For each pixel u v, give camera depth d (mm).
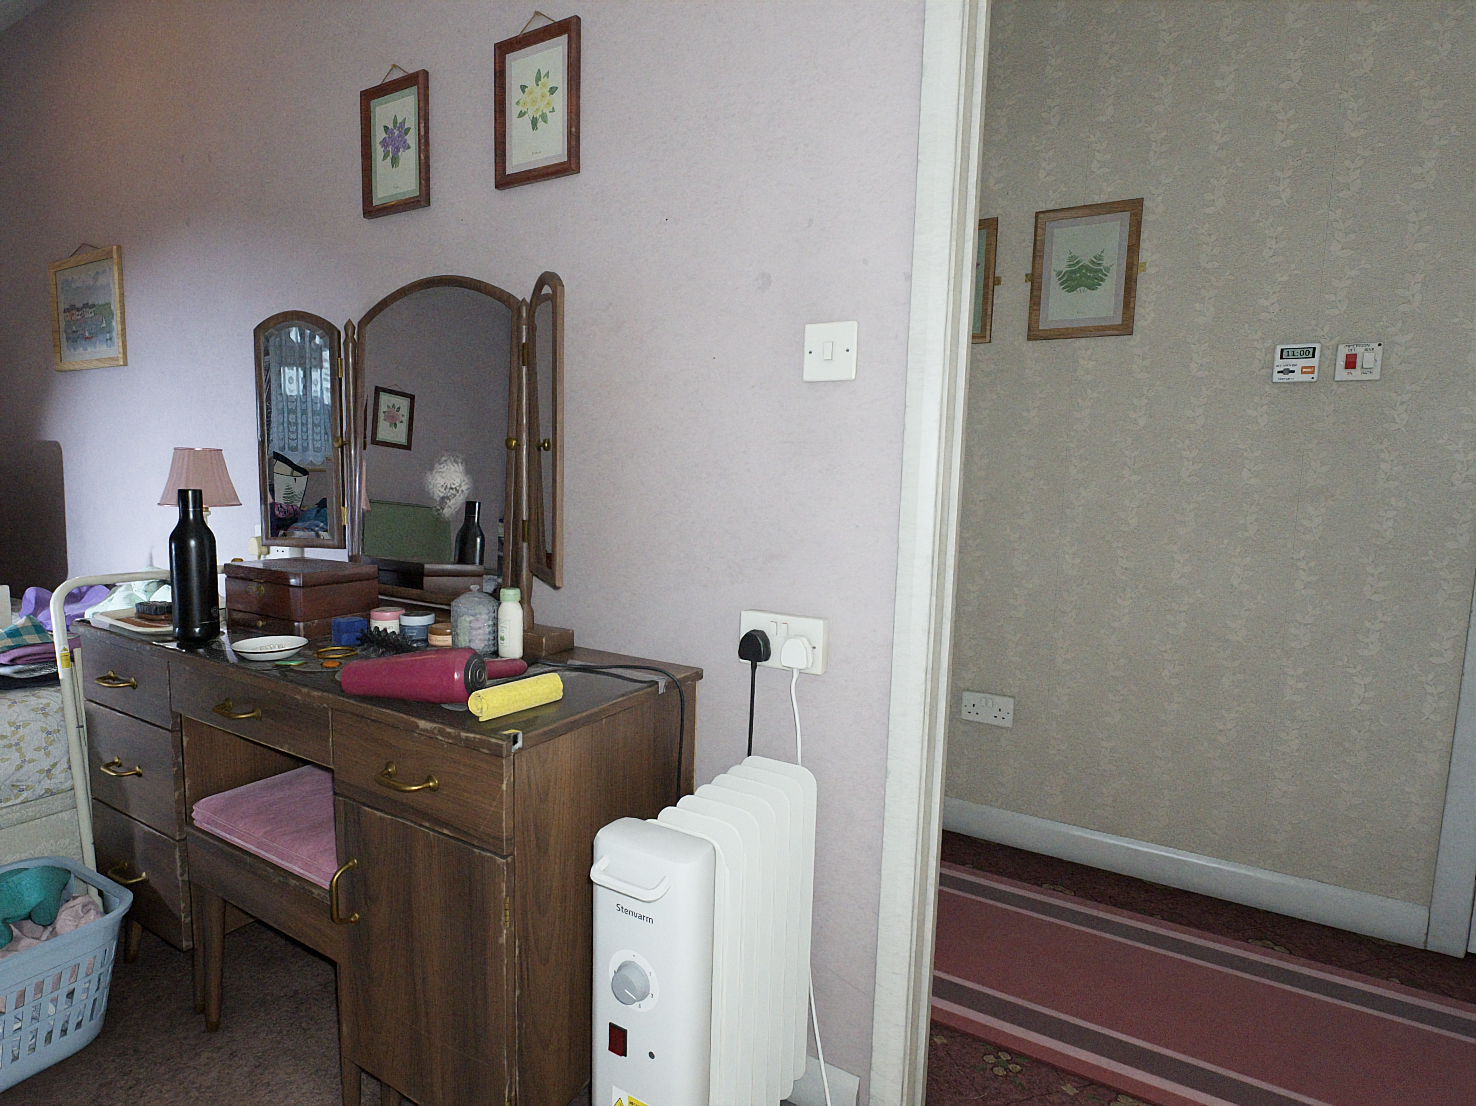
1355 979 1686
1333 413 1829
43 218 2490
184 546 1342
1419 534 1769
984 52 1081
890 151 1109
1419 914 1813
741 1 1206
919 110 1084
